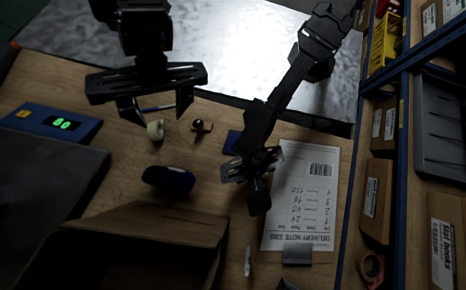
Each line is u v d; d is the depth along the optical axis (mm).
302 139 689
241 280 515
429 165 708
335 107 842
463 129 811
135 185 526
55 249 321
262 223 569
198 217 498
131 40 290
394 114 962
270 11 930
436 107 814
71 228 338
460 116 833
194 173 570
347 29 466
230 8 877
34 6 1248
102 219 364
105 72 304
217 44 800
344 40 990
